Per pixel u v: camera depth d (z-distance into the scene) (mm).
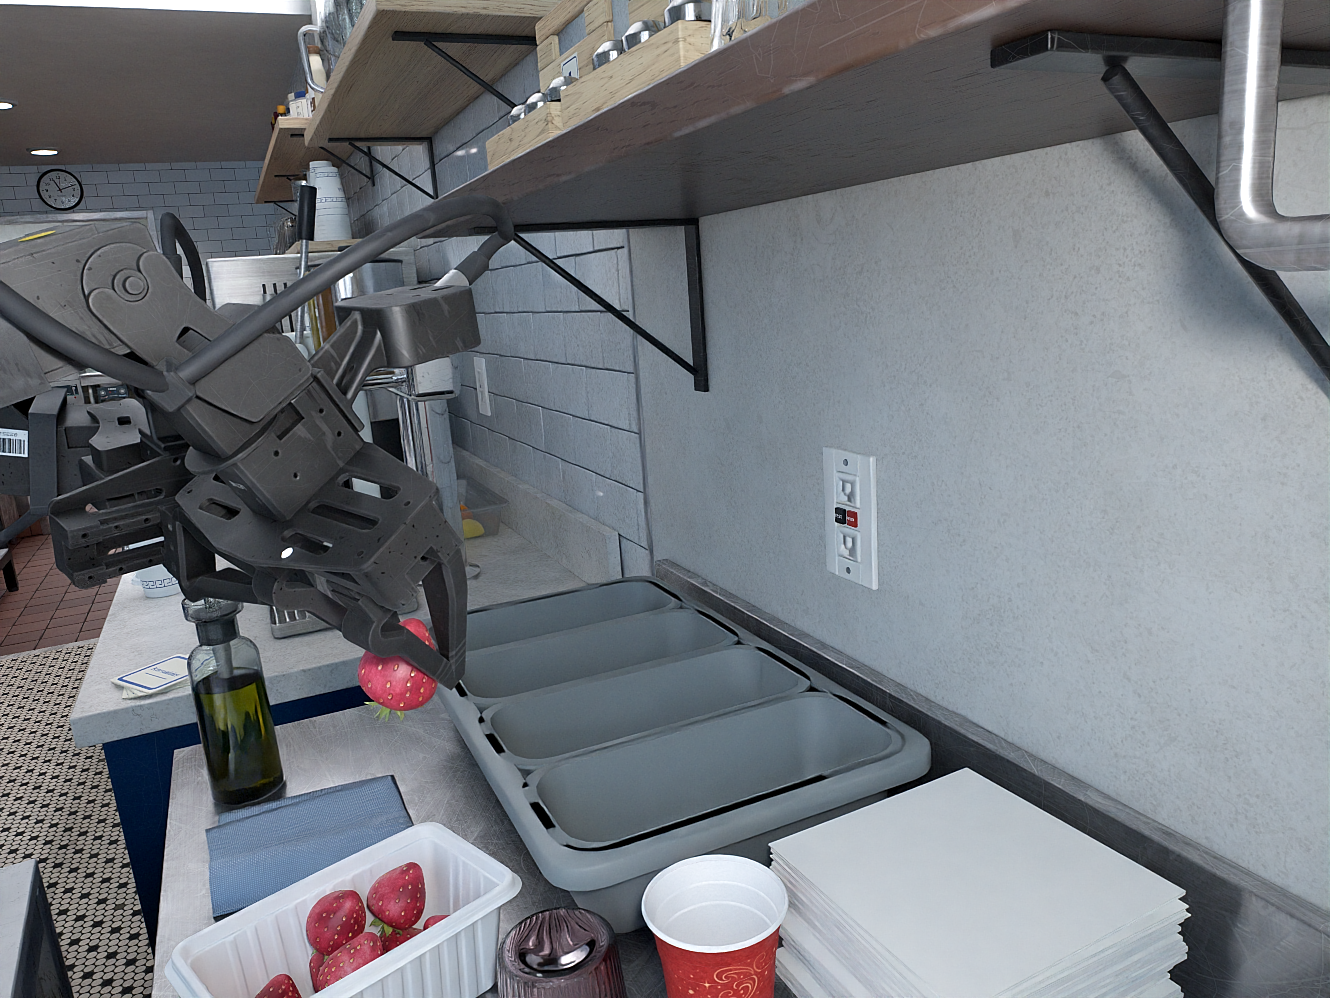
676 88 412
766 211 855
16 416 536
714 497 1044
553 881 578
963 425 668
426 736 965
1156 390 523
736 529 1009
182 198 6268
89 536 463
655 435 1164
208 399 314
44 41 3370
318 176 2573
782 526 920
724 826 604
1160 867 545
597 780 705
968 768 689
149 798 1121
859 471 779
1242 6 203
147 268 293
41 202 5935
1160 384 520
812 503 864
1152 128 304
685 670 871
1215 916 516
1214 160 471
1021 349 608
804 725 777
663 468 1158
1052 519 607
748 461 961
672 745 729
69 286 282
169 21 3268
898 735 701
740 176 603
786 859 562
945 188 646
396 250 2141
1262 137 207
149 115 4734
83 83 4002
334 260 306
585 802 701
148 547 496
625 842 591
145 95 4309
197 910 704
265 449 347
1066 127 475
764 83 350
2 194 5840
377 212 2722
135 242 294
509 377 1723
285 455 353
